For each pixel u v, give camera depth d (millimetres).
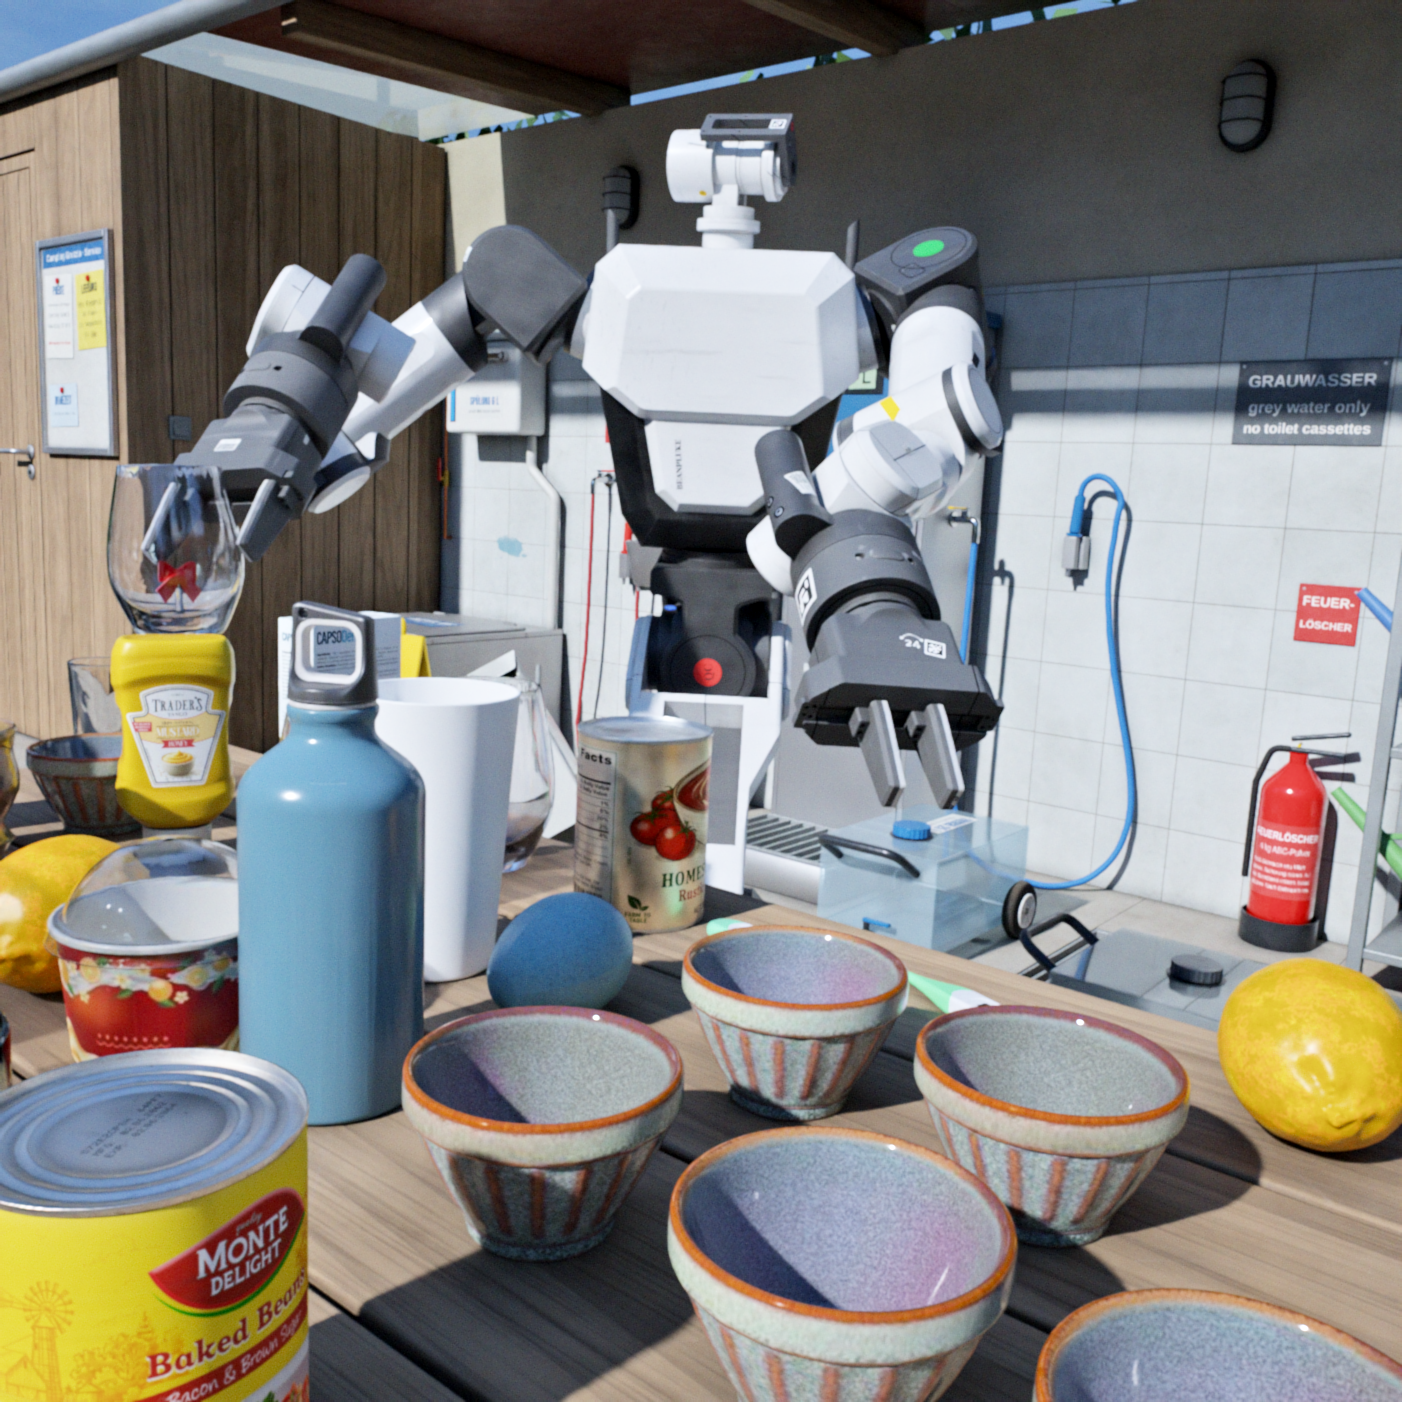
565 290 1279
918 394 1077
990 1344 387
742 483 1282
